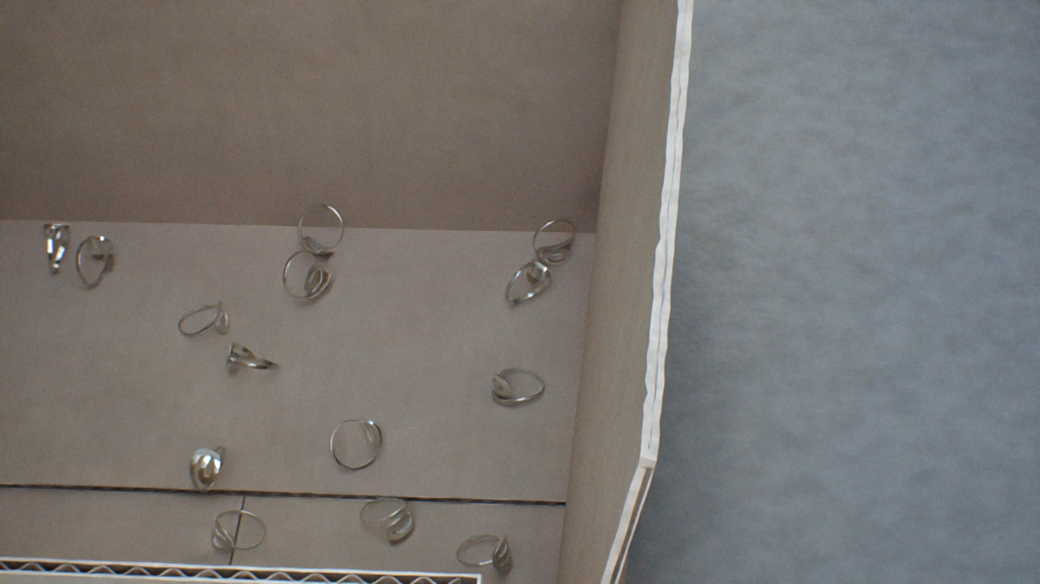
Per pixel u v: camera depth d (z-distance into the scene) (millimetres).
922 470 1036
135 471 1047
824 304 1099
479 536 1013
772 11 1227
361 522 1028
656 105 747
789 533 1018
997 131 1164
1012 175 1145
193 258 1126
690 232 1132
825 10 1225
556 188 1108
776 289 1106
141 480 1044
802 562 1009
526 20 1049
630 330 702
